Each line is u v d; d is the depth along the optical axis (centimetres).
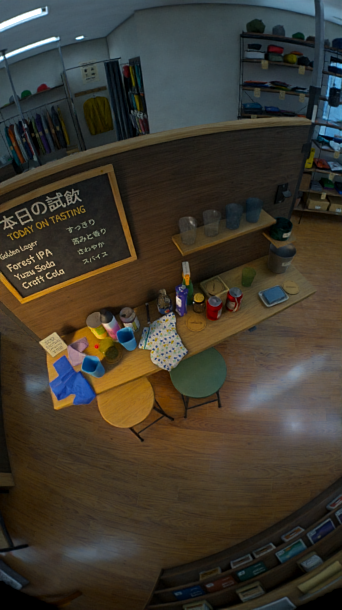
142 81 212.0
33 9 69.4
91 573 77.9
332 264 235.0
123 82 287.7
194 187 75.1
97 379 87.0
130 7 130.2
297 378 164.5
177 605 38.2
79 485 125.1
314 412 146.1
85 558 87.1
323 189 247.9
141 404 107.2
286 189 92.0
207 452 138.4
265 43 157.0
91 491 122.8
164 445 143.4
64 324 96.0
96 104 346.2
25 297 76.0
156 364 89.2
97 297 93.1
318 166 224.3
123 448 142.9
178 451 140.3
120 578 77.4
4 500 108.9
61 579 67.5
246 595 36.2
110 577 77.2
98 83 324.8
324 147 205.9
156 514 113.0
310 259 241.9
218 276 112.9
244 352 183.1
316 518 87.8
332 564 32.1
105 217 68.8
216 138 64.9
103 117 371.5
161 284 104.2
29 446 141.3
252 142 70.3
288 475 121.2
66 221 64.0
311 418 143.8
